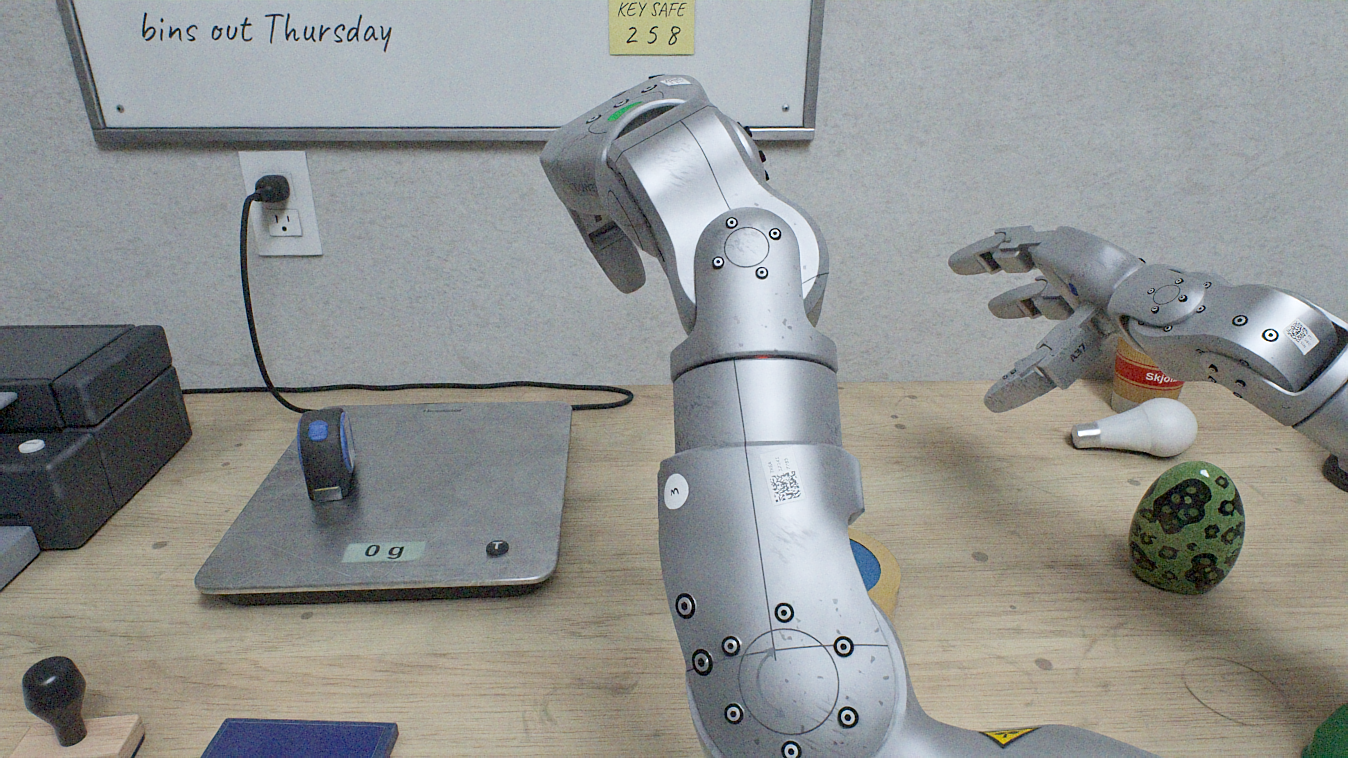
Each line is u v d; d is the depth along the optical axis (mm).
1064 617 624
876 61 859
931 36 851
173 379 833
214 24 811
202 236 907
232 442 863
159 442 806
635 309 961
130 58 820
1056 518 742
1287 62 875
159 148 867
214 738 506
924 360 1002
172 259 916
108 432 728
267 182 852
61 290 926
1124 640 602
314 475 697
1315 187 932
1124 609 632
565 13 819
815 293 285
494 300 950
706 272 283
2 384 692
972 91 875
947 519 740
